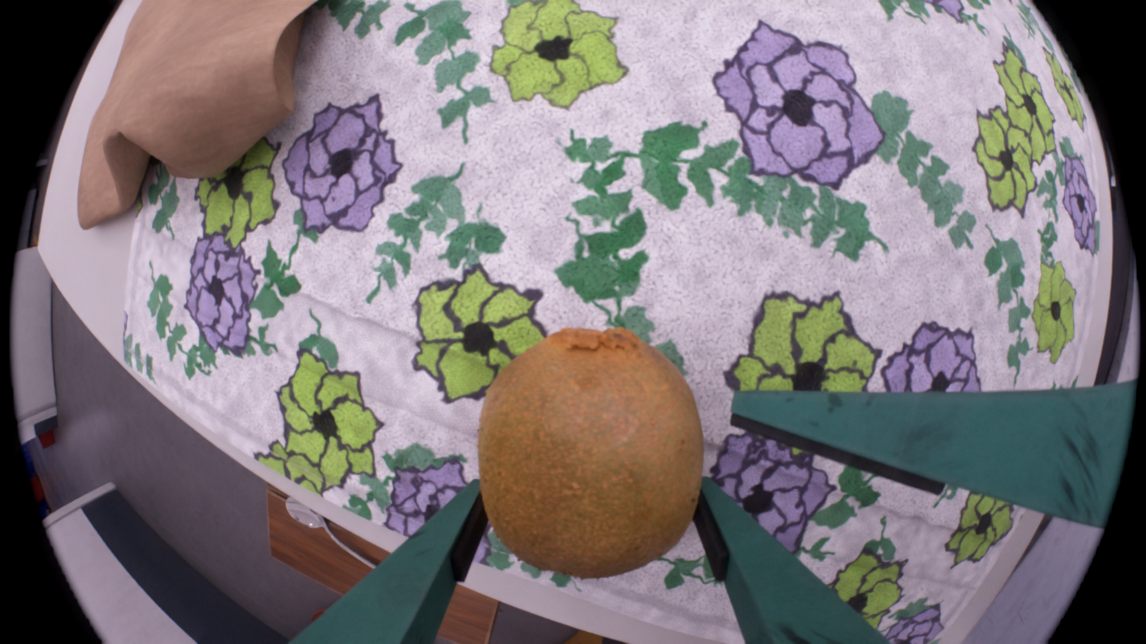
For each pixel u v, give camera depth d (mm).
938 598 113
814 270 104
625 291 110
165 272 126
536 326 114
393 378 120
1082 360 96
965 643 153
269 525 489
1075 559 136
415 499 125
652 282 109
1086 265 89
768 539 74
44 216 145
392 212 113
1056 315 95
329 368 122
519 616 979
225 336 125
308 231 117
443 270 114
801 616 52
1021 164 90
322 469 127
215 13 85
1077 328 93
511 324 114
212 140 86
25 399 855
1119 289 137
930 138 95
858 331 105
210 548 1098
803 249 104
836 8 92
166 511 1112
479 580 130
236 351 126
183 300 126
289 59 99
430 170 111
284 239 118
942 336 102
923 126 95
